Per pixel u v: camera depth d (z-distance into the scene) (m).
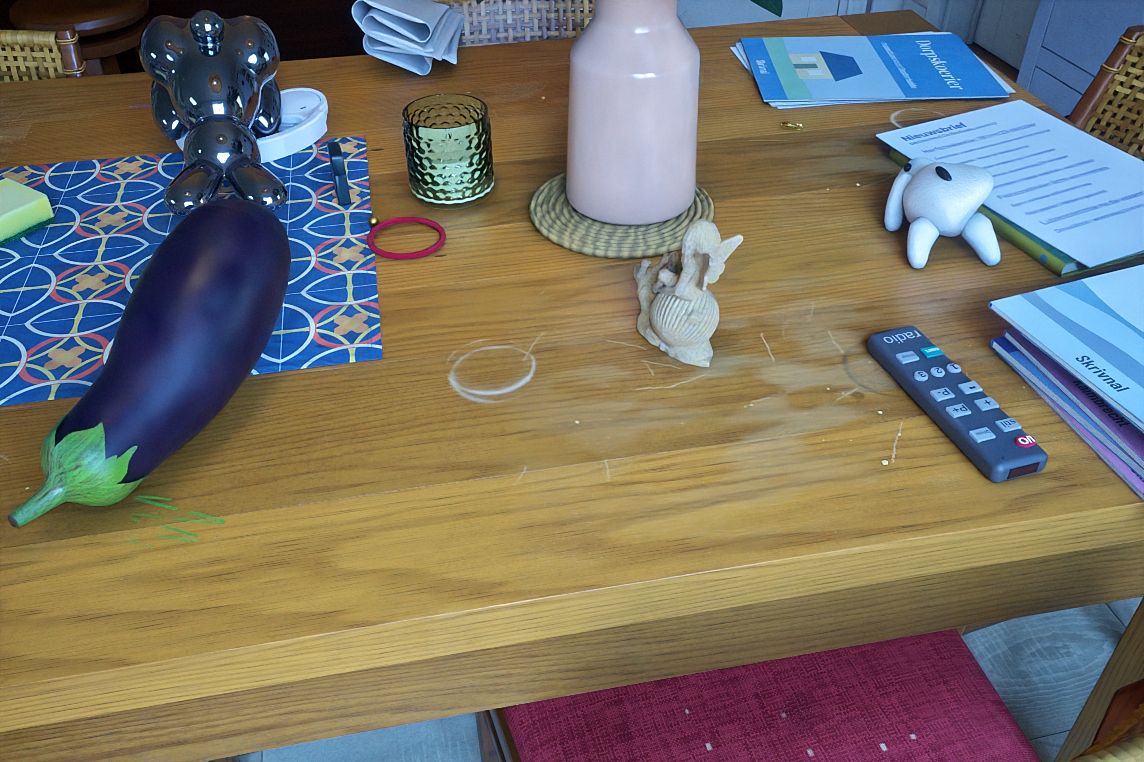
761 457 0.722
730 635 0.713
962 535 0.667
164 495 0.701
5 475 0.720
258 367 0.813
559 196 1.020
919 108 1.193
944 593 0.731
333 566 0.648
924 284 0.896
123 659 0.594
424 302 0.886
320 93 1.183
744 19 3.479
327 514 0.684
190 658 0.596
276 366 0.813
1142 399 0.700
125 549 0.662
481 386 0.791
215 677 0.612
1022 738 0.882
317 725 0.685
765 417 0.757
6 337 0.850
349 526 0.675
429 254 0.949
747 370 0.802
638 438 0.740
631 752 0.863
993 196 0.985
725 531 0.666
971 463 0.714
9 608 0.626
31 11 2.266
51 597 0.632
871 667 0.926
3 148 1.142
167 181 1.071
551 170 1.082
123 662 0.592
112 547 0.664
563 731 0.884
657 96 0.890
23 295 0.901
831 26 1.416
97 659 0.595
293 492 0.701
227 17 2.713
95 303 0.889
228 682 0.617
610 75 0.881
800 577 0.662
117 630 0.611
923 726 0.879
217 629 0.610
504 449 0.733
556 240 0.955
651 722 0.885
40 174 1.087
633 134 0.908
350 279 0.914
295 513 0.685
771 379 0.793
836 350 0.821
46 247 0.966
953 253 0.936
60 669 0.590
